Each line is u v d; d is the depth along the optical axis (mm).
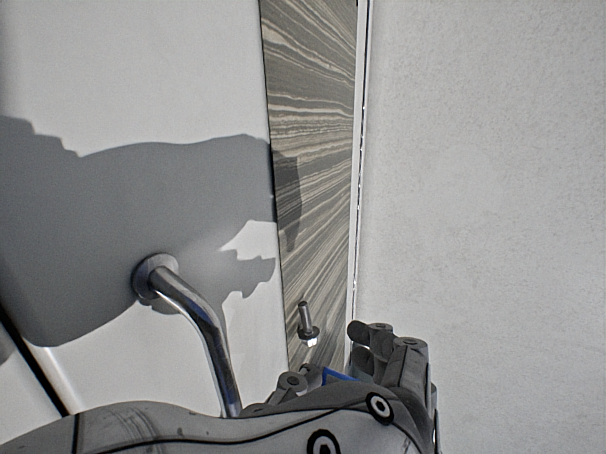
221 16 135
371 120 500
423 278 572
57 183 83
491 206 465
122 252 104
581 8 339
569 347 495
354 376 785
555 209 427
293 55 203
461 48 404
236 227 170
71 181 86
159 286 112
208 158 140
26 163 75
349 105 366
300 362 315
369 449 58
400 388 82
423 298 590
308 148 254
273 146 194
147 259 112
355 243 562
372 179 541
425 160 484
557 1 345
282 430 55
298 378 147
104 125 93
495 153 434
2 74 69
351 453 55
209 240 149
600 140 375
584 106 370
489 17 379
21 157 74
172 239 125
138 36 99
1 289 75
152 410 50
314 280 324
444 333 600
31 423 84
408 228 546
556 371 522
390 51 446
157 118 110
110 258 100
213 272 155
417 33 421
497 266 498
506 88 399
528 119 401
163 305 126
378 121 495
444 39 409
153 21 104
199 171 135
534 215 443
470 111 428
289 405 64
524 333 522
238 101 156
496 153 434
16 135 73
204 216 143
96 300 98
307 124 244
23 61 72
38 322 83
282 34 185
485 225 481
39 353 85
